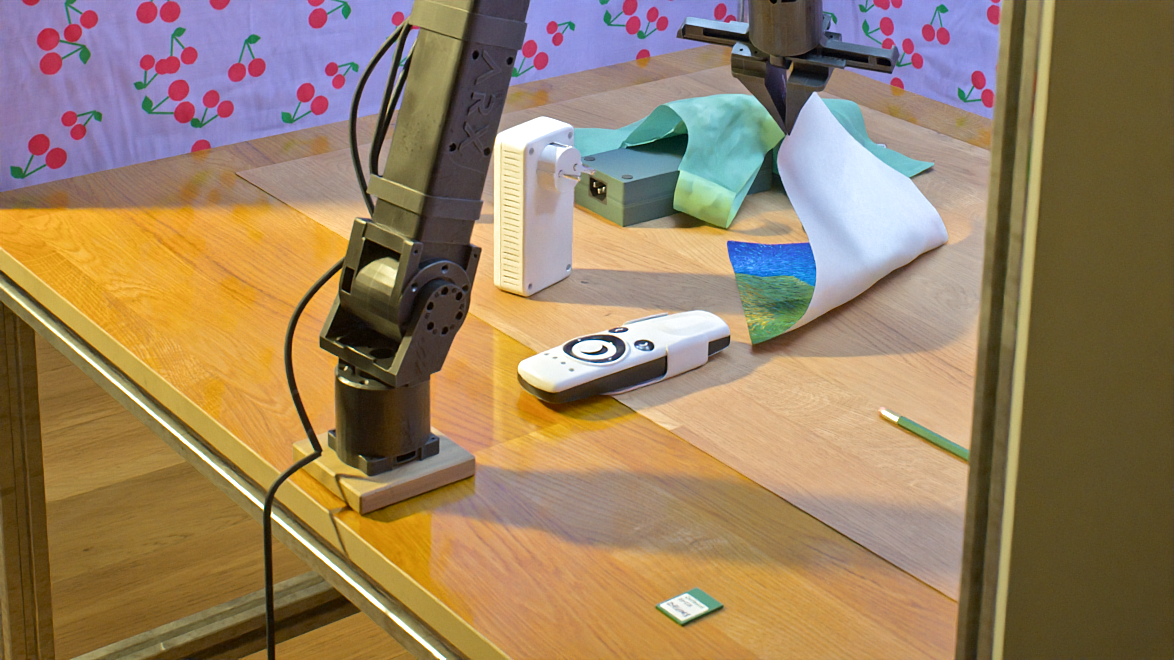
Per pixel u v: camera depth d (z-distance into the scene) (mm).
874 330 1495
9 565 1764
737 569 1162
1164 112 762
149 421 1447
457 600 1123
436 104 1224
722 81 2110
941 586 1148
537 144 1512
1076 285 750
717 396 1380
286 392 1372
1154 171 767
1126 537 812
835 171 1599
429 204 1217
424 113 1230
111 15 1768
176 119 1833
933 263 1628
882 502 1242
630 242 1656
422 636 1172
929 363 1441
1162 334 796
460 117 1222
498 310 1514
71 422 2805
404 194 1228
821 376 1415
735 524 1213
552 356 1376
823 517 1222
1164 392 806
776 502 1240
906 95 2082
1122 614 823
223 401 1356
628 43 2173
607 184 1696
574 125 1953
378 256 1243
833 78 2135
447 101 1218
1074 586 794
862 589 1145
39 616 1795
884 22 2111
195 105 1843
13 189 1744
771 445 1312
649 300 1539
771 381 1405
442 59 1226
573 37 2121
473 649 1100
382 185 1244
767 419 1348
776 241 1667
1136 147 755
